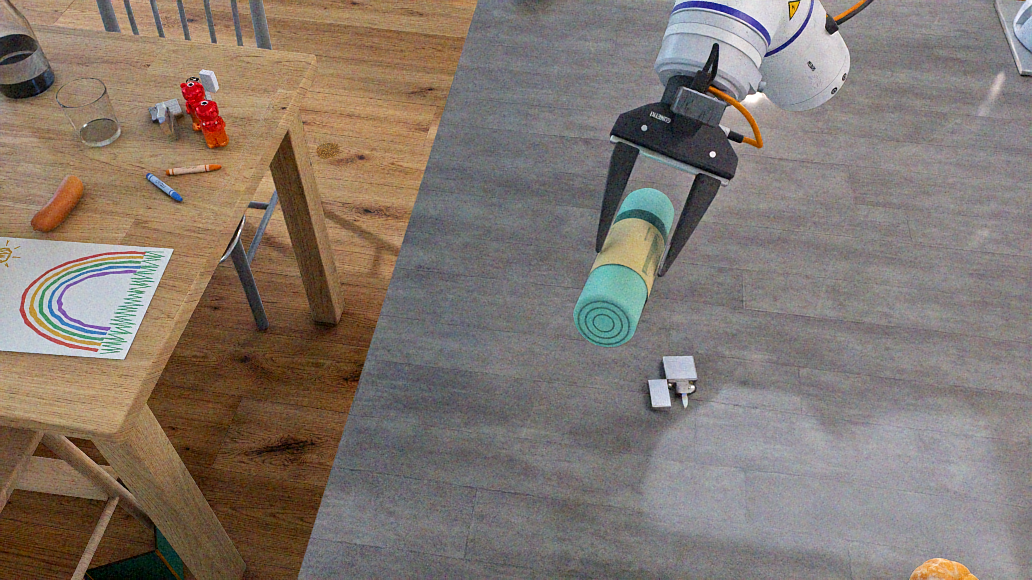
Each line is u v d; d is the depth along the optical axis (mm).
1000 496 948
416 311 1107
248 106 1551
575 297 1123
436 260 1162
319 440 1954
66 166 1447
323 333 2146
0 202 1392
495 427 999
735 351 1070
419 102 2725
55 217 1338
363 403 1018
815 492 949
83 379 1177
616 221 869
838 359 1063
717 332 1088
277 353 2106
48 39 1676
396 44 2922
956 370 1054
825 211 1226
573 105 1374
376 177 2505
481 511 933
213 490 1874
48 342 1215
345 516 928
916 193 1251
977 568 896
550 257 1167
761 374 1048
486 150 1304
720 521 927
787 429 1000
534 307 1112
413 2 3084
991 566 897
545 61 1447
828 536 917
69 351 1205
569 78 1418
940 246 1185
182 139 1492
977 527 925
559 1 1562
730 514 932
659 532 919
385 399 1022
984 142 1323
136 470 1312
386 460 971
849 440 991
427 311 1107
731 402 1023
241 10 3045
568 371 1049
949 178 1272
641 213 864
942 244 1187
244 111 1542
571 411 1013
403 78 2803
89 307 1255
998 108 1376
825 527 924
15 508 1844
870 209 1230
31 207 1385
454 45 2920
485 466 967
